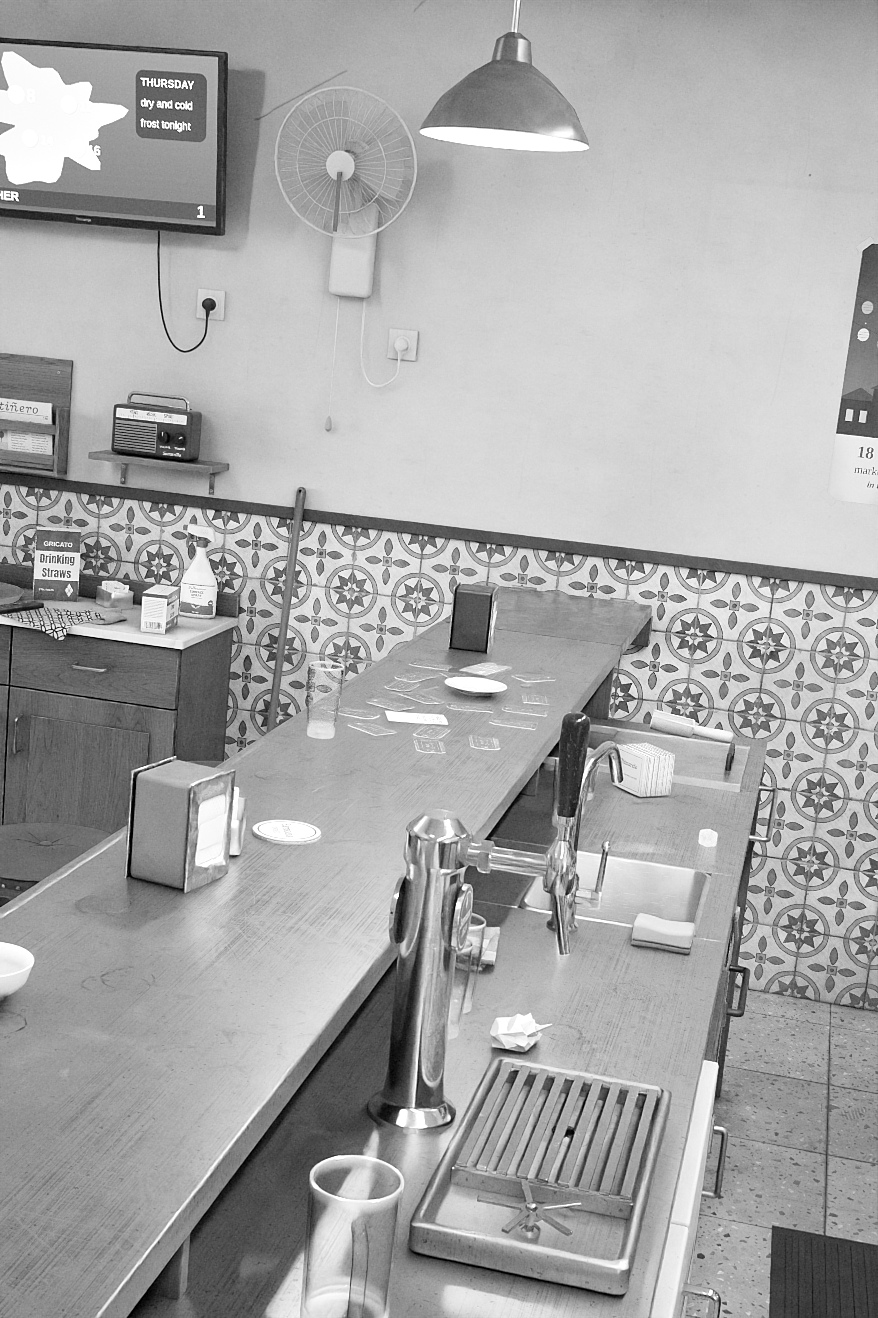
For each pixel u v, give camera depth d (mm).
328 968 1950
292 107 4866
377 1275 1670
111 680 4803
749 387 4704
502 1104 2046
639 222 4699
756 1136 4061
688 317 4710
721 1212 3691
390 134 4815
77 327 5122
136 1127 1539
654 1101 2031
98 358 5122
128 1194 1424
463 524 4950
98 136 4854
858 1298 3396
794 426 4693
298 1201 1794
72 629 4788
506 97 2898
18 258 5129
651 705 4911
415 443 4943
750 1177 3858
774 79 4559
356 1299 1627
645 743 3577
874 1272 3502
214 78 4723
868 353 4617
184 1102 1595
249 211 4944
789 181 4592
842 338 4627
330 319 4941
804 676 4798
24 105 4878
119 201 4899
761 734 4852
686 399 4748
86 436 5172
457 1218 1778
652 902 3065
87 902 2086
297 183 4898
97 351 5119
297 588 5097
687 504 4794
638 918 2663
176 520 5150
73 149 4884
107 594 5083
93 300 5096
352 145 4699
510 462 4889
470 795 2714
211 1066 1675
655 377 4757
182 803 2134
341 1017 1857
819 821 4855
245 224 4953
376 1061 2146
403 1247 1725
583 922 2721
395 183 4658
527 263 4787
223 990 1861
